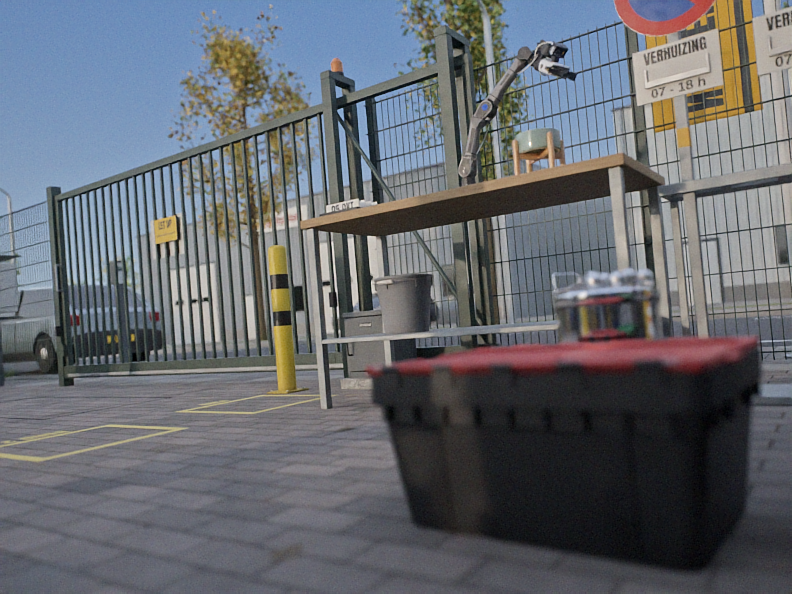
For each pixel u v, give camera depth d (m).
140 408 3.608
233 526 1.257
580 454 0.937
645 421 0.868
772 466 1.364
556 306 1.546
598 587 0.853
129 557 1.126
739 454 1.024
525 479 1.001
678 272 2.495
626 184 2.489
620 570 0.901
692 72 2.284
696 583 0.841
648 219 3.358
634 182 2.461
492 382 0.998
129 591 0.973
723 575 0.858
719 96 3.655
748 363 1.017
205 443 2.253
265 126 4.613
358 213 2.745
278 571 1.003
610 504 0.918
